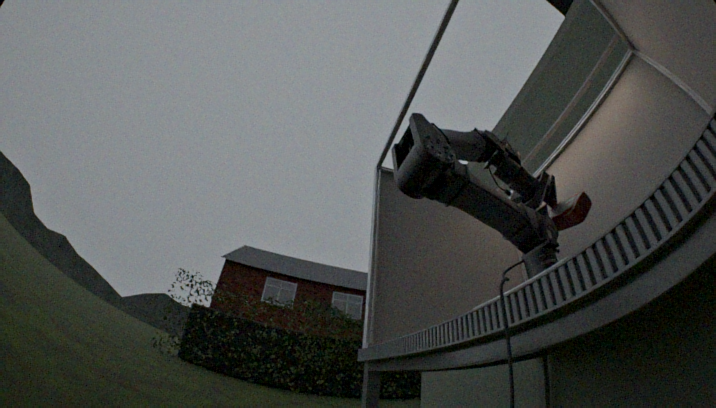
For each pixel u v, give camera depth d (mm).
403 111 1129
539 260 314
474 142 441
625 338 511
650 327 401
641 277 109
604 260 136
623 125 691
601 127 844
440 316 984
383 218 1243
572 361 747
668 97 371
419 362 452
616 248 126
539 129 1403
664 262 87
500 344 268
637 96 570
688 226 60
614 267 125
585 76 950
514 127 1692
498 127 1914
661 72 372
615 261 124
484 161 504
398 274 1065
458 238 1306
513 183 467
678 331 244
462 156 450
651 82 456
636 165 623
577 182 1012
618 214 717
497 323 250
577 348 755
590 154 927
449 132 417
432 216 1353
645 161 567
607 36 690
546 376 811
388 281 1030
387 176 1454
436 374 1843
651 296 92
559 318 194
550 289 192
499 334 261
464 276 1154
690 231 63
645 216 101
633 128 628
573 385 665
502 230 364
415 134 341
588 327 152
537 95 1429
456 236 1311
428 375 1951
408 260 1126
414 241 1207
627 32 434
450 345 325
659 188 88
